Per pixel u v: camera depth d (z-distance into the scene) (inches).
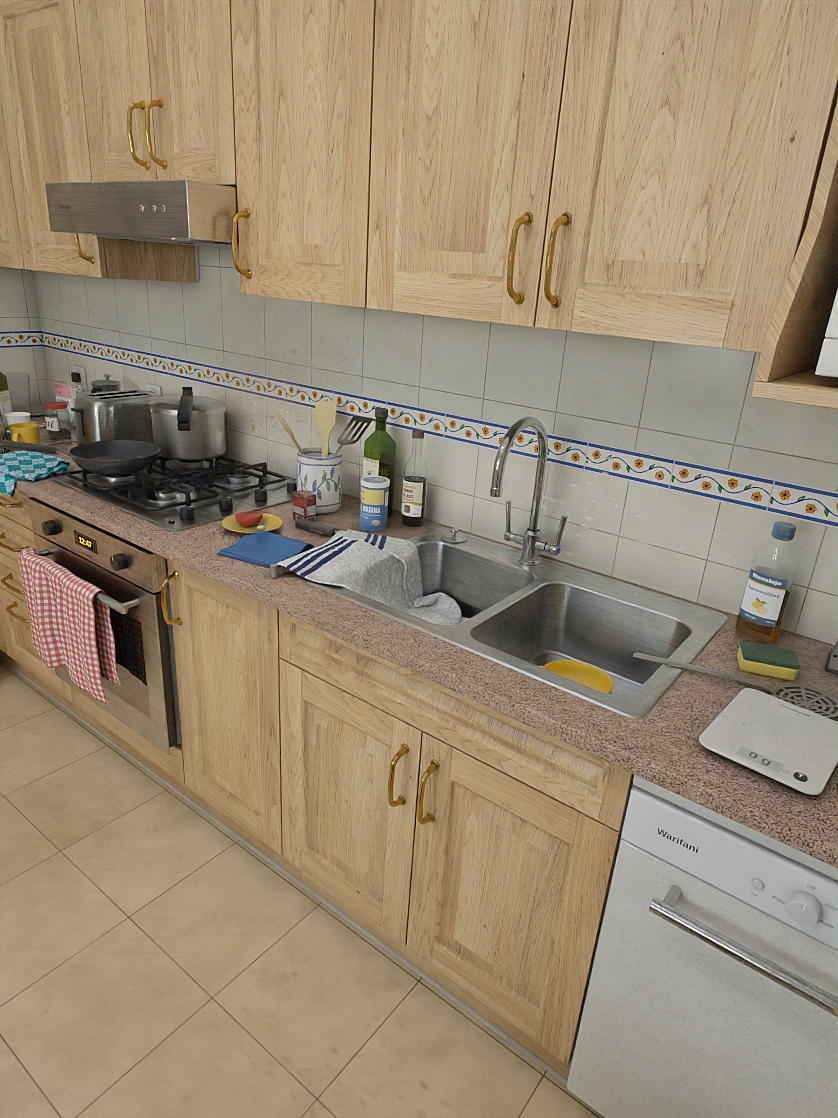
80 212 69.32
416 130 50.84
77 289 105.92
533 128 45.63
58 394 106.42
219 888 73.17
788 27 36.50
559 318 48.02
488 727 48.81
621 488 62.45
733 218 40.39
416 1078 57.24
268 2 55.50
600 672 56.75
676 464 58.96
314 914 71.01
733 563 58.32
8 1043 57.63
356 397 78.29
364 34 51.12
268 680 63.21
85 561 74.81
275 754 65.77
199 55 61.39
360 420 71.54
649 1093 48.24
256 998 62.54
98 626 73.97
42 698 101.70
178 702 75.51
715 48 38.57
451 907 56.63
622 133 42.61
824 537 53.68
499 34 45.37
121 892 71.90
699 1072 45.15
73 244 81.03
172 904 70.99
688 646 53.22
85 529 72.89
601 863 45.98
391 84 50.90
